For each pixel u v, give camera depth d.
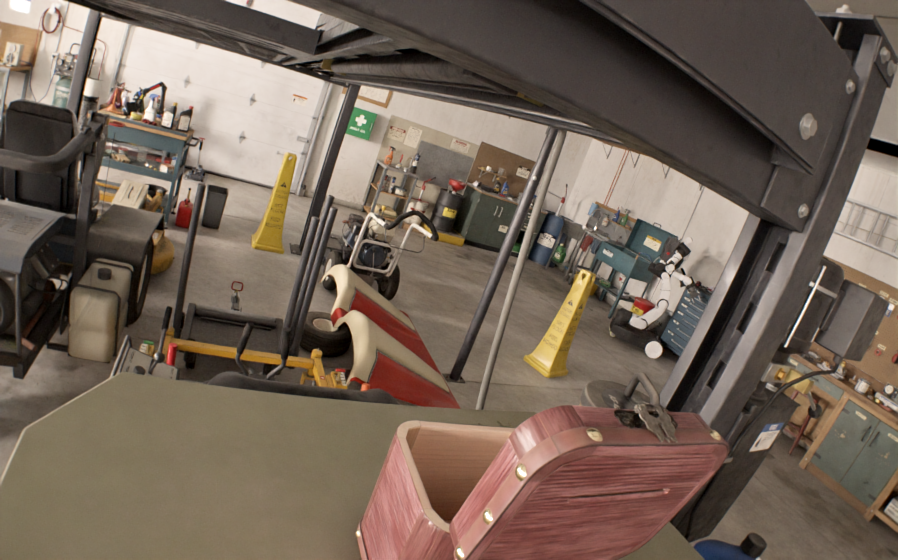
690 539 0.992
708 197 6.056
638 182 7.237
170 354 1.403
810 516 2.964
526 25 0.398
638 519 0.290
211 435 0.462
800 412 4.385
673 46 0.370
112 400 0.438
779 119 0.460
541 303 5.971
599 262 7.055
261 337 2.499
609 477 0.244
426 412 0.668
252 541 0.364
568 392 3.780
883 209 3.999
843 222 4.385
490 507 0.240
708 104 0.515
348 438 0.552
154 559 0.303
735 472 0.928
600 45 0.433
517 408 3.252
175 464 0.404
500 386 3.480
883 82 0.637
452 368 3.324
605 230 7.663
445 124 7.227
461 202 7.346
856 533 2.865
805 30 0.428
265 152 6.296
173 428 0.446
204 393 0.519
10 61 4.089
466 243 7.589
